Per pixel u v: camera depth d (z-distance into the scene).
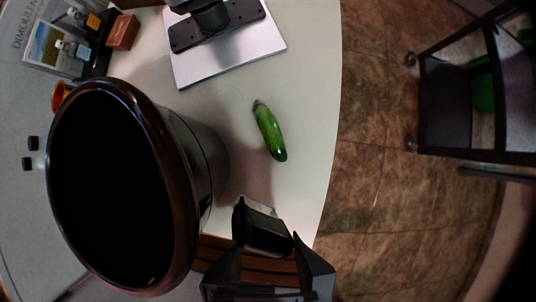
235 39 0.297
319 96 0.280
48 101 0.294
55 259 0.267
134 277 0.106
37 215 0.247
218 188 0.184
